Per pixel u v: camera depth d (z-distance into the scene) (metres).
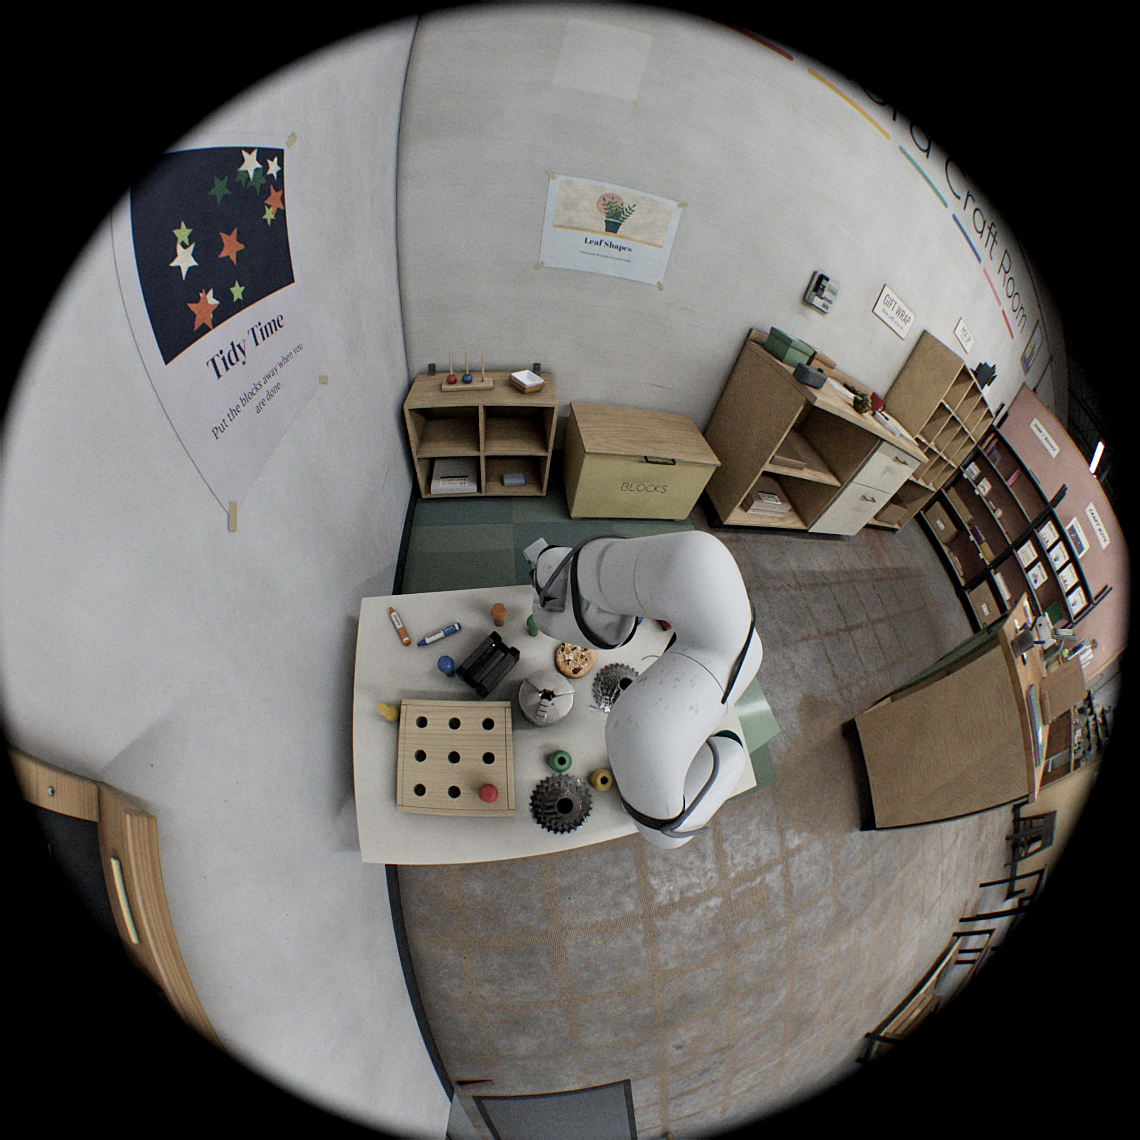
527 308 1.063
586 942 0.670
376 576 0.987
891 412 1.319
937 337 0.829
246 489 0.363
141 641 0.166
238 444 0.328
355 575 0.820
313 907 0.312
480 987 0.530
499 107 0.335
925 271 0.518
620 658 0.704
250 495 0.376
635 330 1.175
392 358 0.986
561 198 0.686
